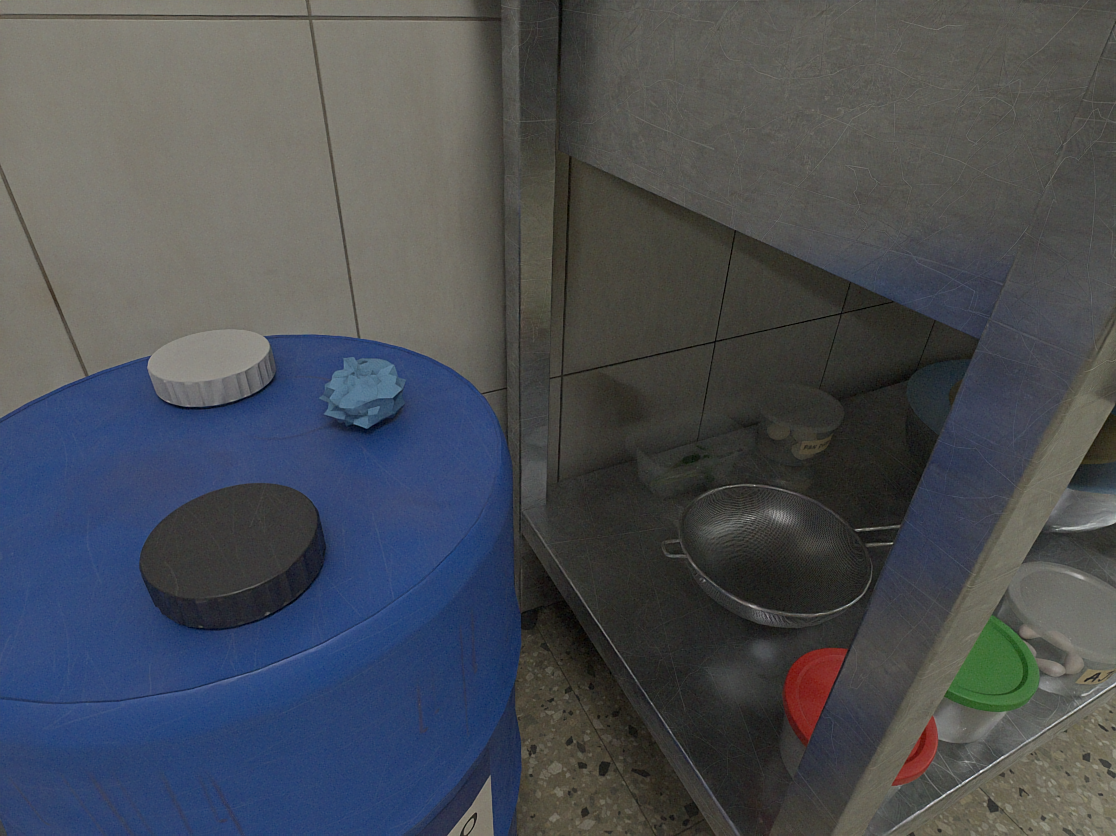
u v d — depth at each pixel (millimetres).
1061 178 226
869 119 331
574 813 789
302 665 312
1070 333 234
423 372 542
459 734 437
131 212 562
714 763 589
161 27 509
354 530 385
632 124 514
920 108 306
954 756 600
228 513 357
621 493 900
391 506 403
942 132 299
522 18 559
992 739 614
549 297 714
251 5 527
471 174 675
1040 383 247
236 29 530
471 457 447
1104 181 215
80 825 334
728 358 987
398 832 417
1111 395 253
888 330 1130
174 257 594
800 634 710
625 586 761
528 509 868
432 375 538
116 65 509
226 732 306
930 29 294
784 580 768
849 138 343
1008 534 280
